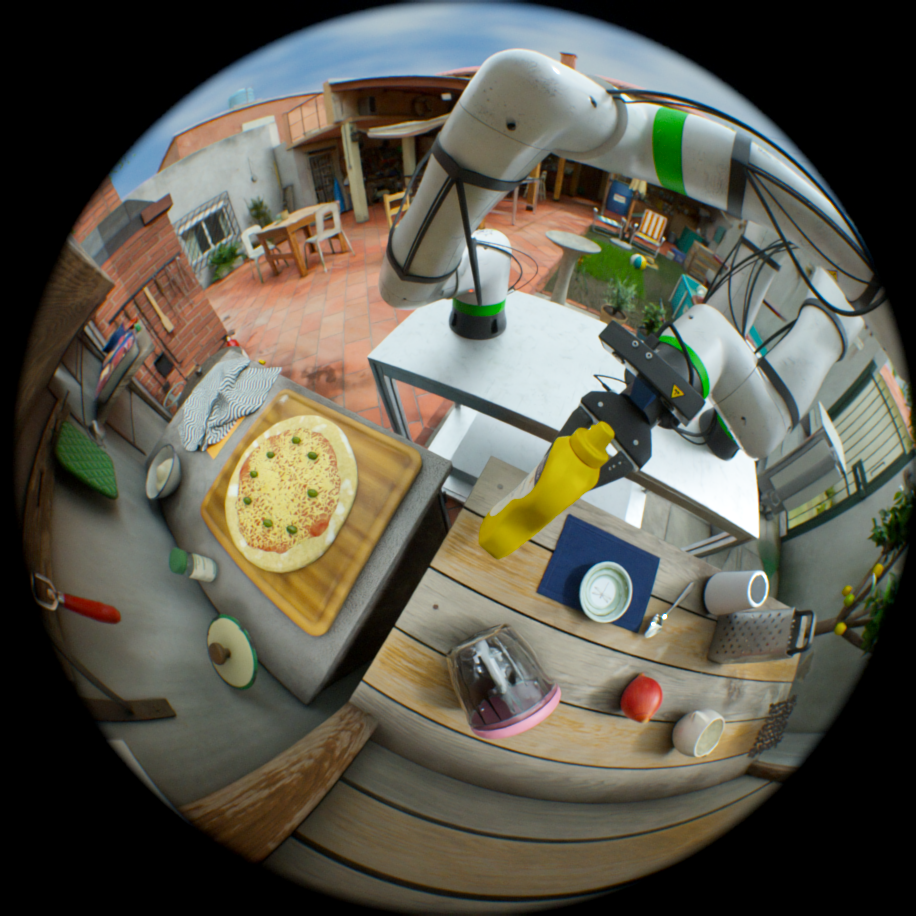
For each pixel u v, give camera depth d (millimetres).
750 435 216
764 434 196
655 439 512
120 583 131
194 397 541
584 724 267
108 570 118
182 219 1675
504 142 119
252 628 316
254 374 579
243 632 218
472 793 191
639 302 2364
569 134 103
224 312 2461
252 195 2724
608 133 97
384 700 294
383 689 303
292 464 421
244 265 3467
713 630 312
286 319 2138
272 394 545
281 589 337
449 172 162
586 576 362
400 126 1829
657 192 3873
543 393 559
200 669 170
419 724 277
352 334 1940
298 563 346
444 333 647
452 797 173
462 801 167
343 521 385
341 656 367
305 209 2330
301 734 201
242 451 448
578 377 585
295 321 2102
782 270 1111
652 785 157
